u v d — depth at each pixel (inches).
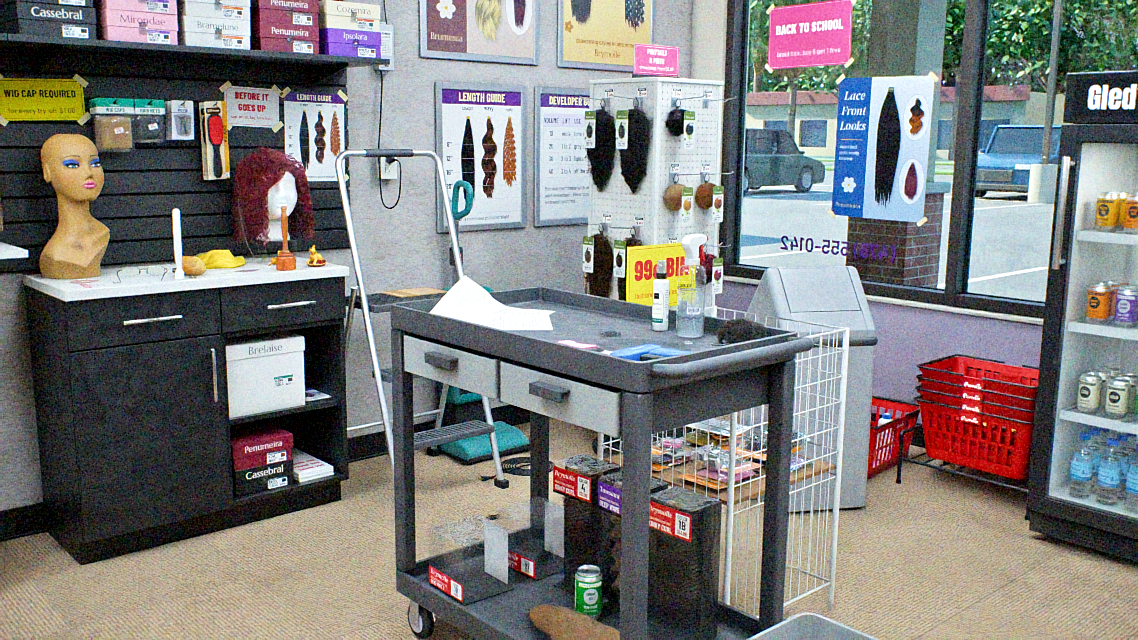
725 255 201.87
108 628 107.16
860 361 139.39
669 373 74.81
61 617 109.46
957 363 159.23
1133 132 117.96
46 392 124.75
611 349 87.99
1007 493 151.22
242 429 139.41
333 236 153.99
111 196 132.41
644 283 112.57
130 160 132.95
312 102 148.69
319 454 147.70
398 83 158.71
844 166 182.79
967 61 161.27
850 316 139.46
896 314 174.42
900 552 129.18
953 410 148.32
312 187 150.60
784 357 87.19
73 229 122.82
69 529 123.84
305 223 139.98
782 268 141.96
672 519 91.69
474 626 95.37
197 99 137.63
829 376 138.78
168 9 122.71
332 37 137.22
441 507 142.97
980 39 161.26
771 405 89.41
